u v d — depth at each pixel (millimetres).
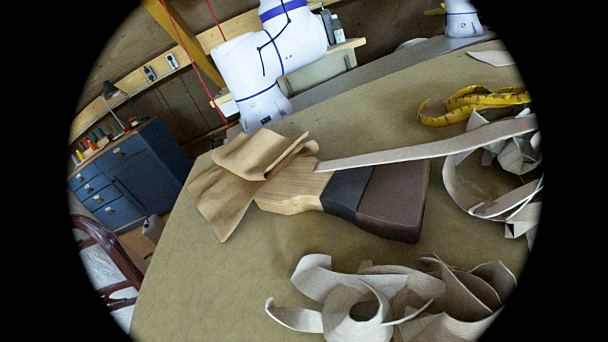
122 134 1795
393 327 105
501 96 213
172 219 313
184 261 230
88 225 373
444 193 182
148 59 1726
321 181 218
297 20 583
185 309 178
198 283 198
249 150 322
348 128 344
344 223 196
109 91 1381
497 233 136
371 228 169
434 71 419
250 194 253
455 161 189
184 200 348
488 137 165
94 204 1777
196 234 262
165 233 289
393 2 2298
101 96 1647
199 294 187
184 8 1422
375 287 125
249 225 241
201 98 2754
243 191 284
